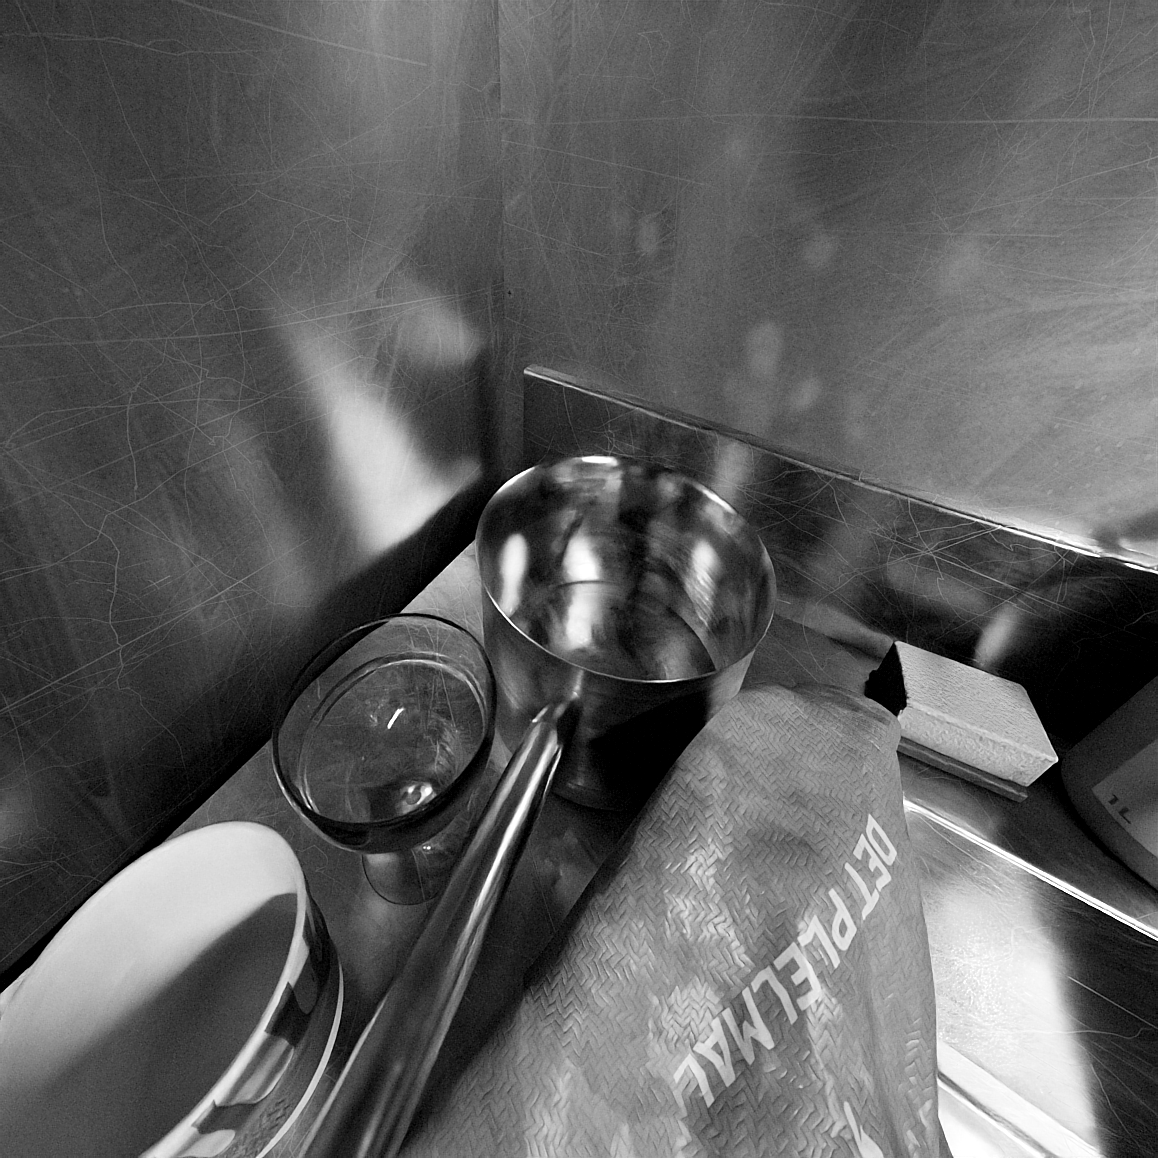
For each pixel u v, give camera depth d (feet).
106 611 0.798
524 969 0.787
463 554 1.529
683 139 1.129
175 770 0.980
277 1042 0.495
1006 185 0.928
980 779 1.088
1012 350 1.020
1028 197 0.922
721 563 1.194
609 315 1.405
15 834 0.782
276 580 1.066
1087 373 0.986
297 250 0.910
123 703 0.859
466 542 1.757
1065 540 1.086
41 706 0.761
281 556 1.060
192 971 0.645
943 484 1.182
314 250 0.939
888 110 0.955
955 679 1.137
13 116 0.590
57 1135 0.465
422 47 1.036
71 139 0.633
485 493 1.784
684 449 1.416
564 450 1.633
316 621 1.203
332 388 1.059
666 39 1.066
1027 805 1.083
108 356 0.714
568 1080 0.510
